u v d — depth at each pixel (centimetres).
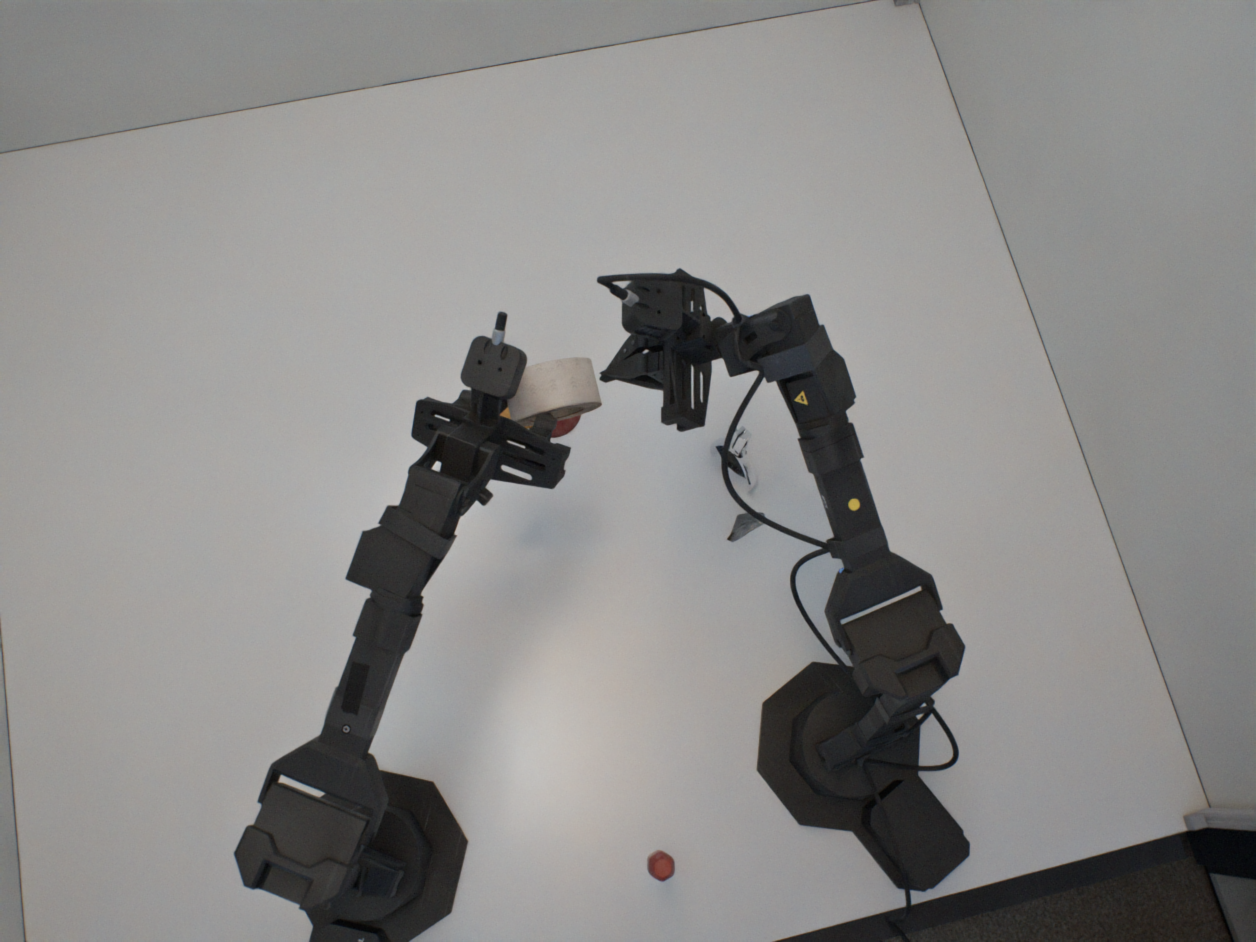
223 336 149.1
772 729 136.2
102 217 153.4
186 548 140.6
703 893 131.3
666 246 155.6
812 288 154.7
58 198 154.0
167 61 146.1
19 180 154.6
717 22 165.5
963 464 148.1
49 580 138.8
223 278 151.5
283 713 135.3
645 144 160.2
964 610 142.4
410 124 159.6
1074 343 145.4
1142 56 118.5
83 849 129.9
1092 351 141.4
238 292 151.0
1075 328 144.3
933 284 155.6
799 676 138.2
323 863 88.8
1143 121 120.7
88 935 127.2
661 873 114.3
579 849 132.2
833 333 152.8
